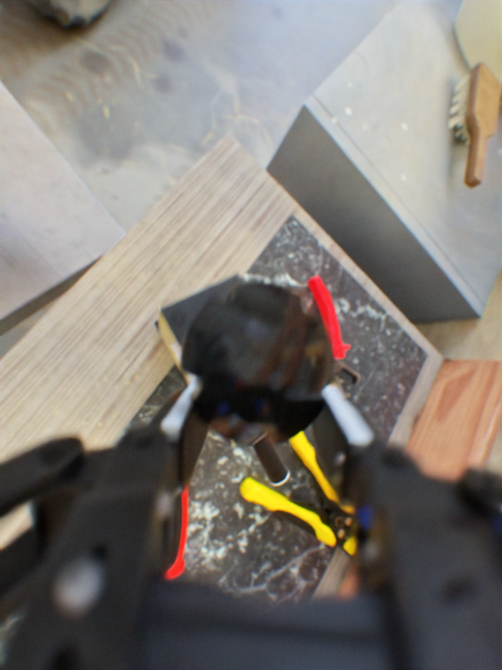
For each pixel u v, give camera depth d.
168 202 0.268
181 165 1.181
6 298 0.314
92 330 0.237
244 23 1.344
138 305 0.252
